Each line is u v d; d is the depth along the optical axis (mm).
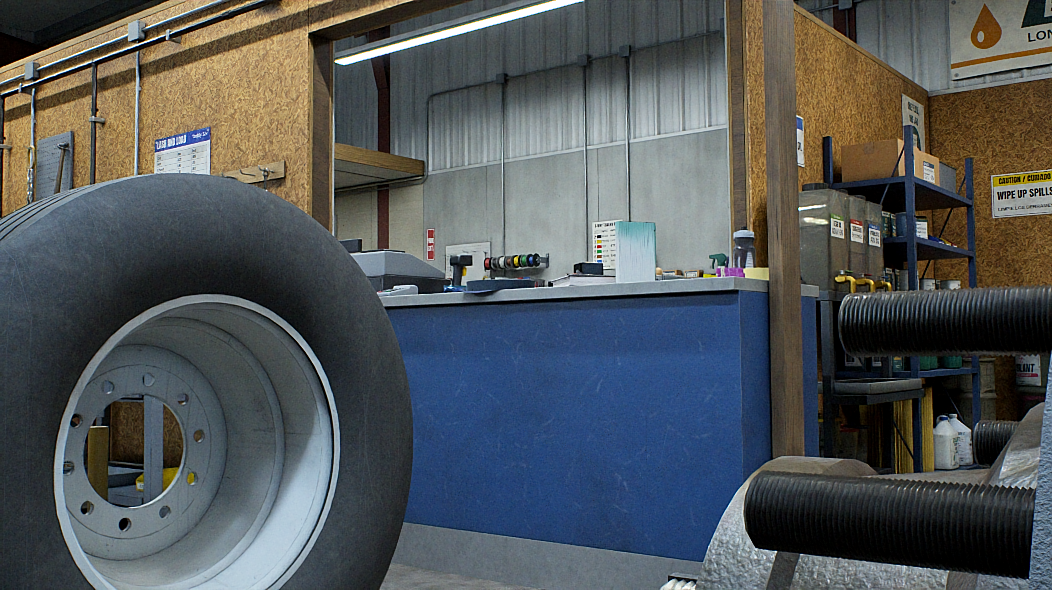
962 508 237
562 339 3165
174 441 4741
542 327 3215
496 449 3312
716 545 346
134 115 5066
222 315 1925
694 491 2861
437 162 9579
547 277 8701
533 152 8871
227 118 4579
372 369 2112
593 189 8440
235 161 4529
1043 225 6313
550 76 8784
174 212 1763
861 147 5170
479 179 9222
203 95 4702
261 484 2107
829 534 255
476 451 3365
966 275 6588
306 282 1985
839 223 4482
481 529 3339
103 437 2071
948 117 6694
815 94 5200
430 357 3510
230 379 2125
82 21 11355
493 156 9153
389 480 2133
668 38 8069
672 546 2897
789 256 2957
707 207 7777
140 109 5034
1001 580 264
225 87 4598
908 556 246
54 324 1580
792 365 2943
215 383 2134
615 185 8306
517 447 3259
